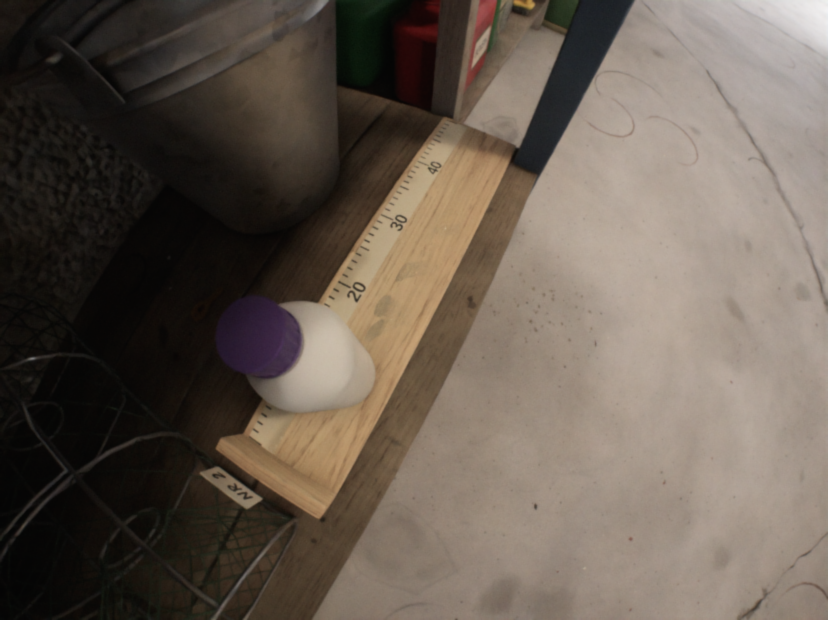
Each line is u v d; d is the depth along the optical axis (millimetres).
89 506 278
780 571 388
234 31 139
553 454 491
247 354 119
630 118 742
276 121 225
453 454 494
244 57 156
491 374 534
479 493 474
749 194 678
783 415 490
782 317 562
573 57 248
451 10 317
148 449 305
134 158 210
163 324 352
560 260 598
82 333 346
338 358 168
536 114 332
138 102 145
